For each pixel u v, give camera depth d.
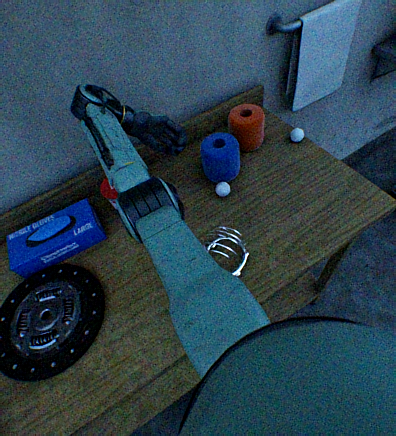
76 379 0.608
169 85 0.831
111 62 0.705
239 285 0.284
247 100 0.984
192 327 0.263
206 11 0.744
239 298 0.273
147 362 0.608
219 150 0.780
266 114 1.016
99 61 0.689
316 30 0.885
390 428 0.073
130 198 0.466
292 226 0.747
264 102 1.091
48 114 0.708
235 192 0.835
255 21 0.839
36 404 0.591
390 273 1.524
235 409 0.095
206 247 0.729
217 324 0.260
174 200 0.479
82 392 0.592
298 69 0.959
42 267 0.760
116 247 0.783
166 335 0.635
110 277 0.734
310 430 0.077
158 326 0.648
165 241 0.375
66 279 0.734
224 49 0.847
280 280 0.671
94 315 0.666
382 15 1.115
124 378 0.597
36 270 0.757
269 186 0.832
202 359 0.245
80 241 0.759
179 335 0.264
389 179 1.866
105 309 0.687
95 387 0.594
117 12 0.641
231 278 0.292
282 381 0.094
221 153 0.772
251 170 0.875
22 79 0.630
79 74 0.684
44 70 0.641
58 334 0.645
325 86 1.096
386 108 1.674
